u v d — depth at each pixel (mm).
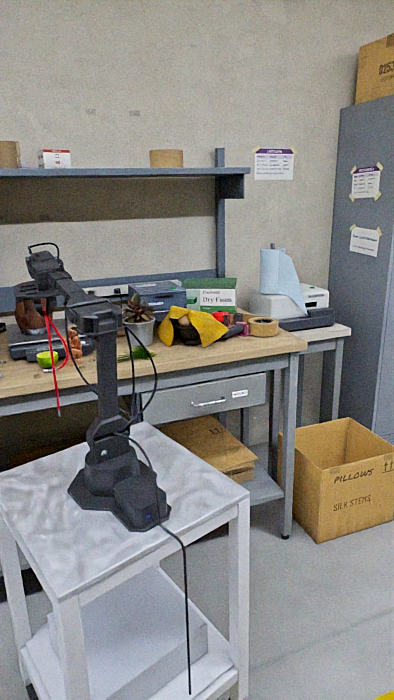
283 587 1778
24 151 1908
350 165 2318
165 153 1866
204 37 2024
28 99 1862
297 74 2213
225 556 1932
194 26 1998
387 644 1556
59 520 1036
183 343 1724
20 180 1932
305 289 2265
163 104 2042
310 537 2024
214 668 1262
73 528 1010
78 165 1992
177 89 2045
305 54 2200
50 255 1202
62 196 2005
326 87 2282
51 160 1742
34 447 2288
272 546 1979
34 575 1869
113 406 1077
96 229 2093
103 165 2027
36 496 1120
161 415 1613
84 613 1316
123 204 2103
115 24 1894
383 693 1411
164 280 2232
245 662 1276
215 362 1609
